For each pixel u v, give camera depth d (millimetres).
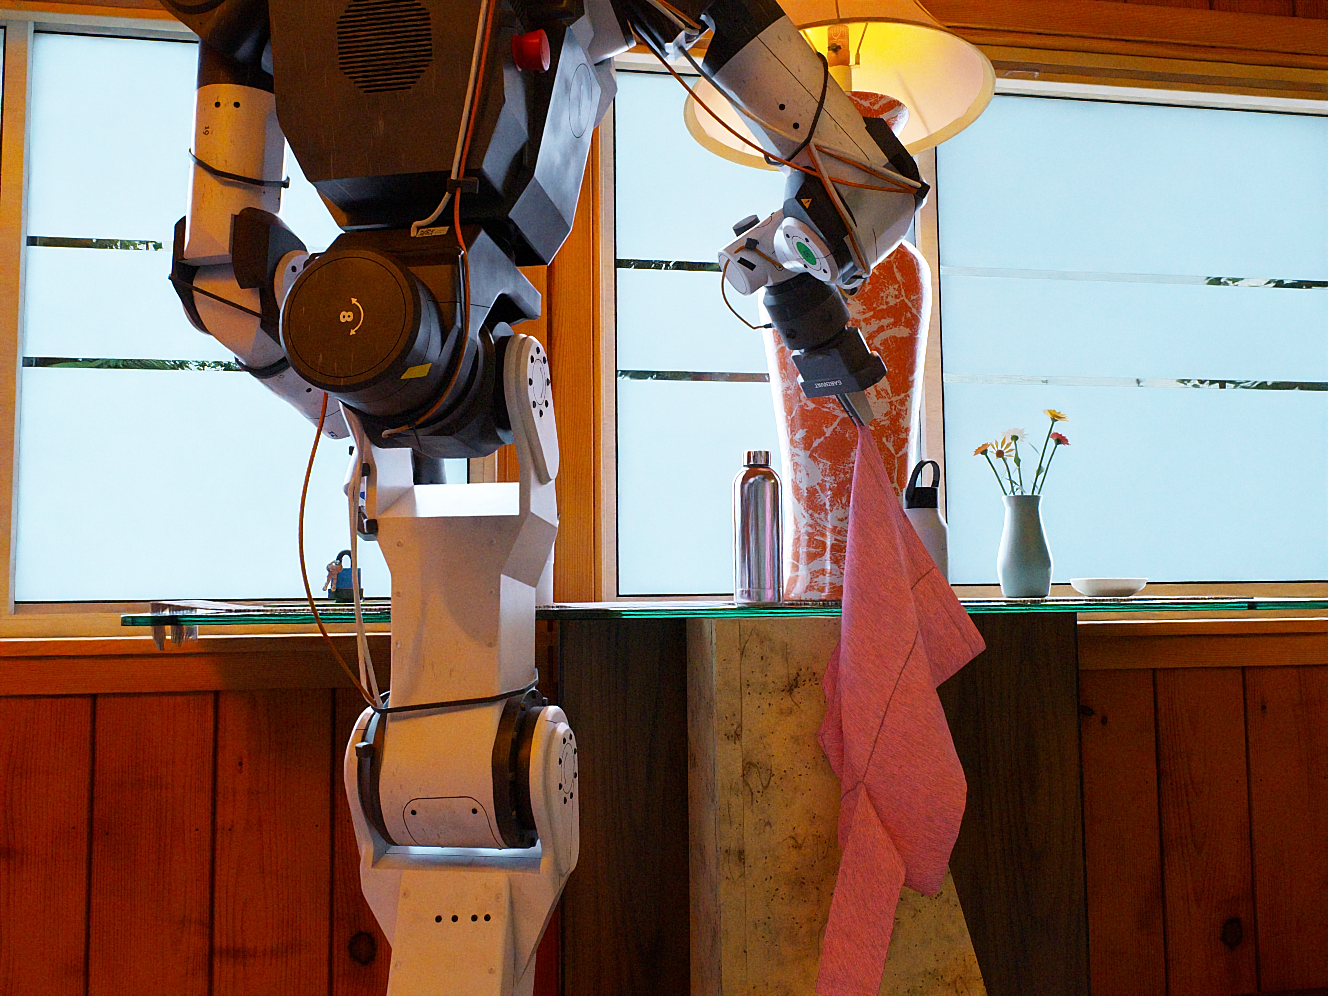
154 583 1990
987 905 1692
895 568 1449
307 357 880
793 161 1110
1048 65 2230
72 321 2001
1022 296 2269
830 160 1096
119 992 1800
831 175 1101
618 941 1598
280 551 2029
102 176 2028
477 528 1065
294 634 1932
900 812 1385
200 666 1846
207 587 2004
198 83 1147
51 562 1964
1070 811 1725
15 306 1949
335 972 1856
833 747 1435
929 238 2241
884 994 1454
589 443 1982
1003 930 1693
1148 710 2131
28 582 1956
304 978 1848
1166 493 2289
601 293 2114
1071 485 2255
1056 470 2252
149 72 2056
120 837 1818
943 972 1470
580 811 1603
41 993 1781
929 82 2034
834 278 1165
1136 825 2109
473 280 964
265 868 1851
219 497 2019
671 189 2202
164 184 2045
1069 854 1719
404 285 876
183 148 2055
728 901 1433
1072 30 2203
